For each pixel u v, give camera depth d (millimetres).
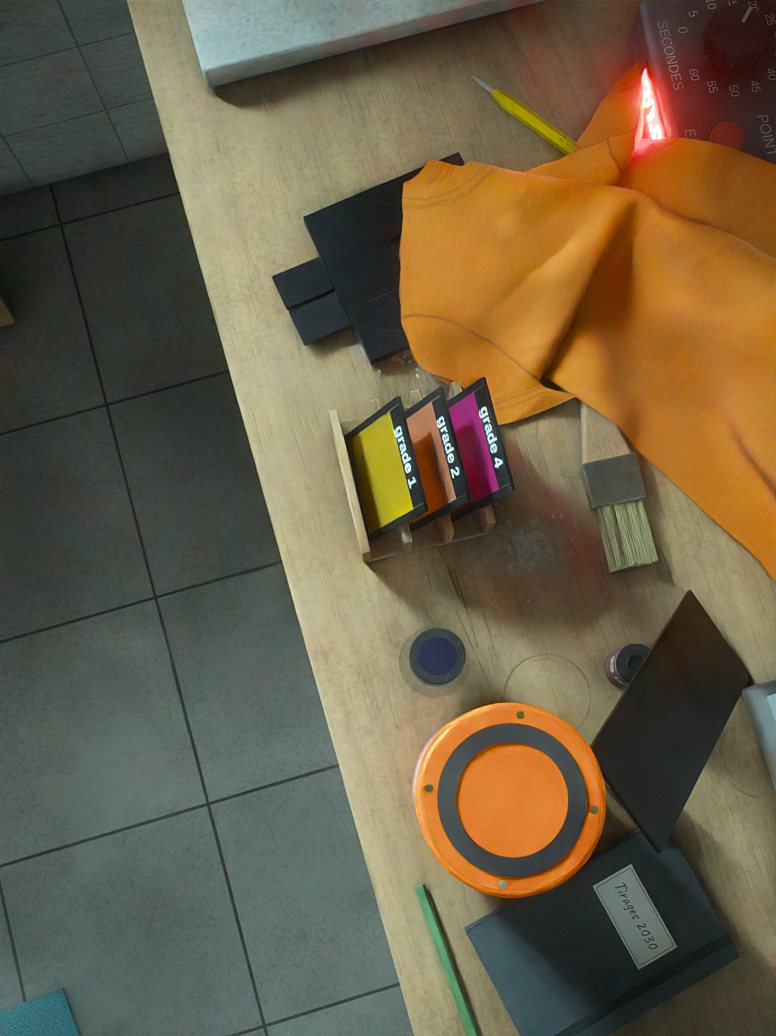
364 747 756
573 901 724
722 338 763
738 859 743
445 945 727
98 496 1669
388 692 763
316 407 802
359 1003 1533
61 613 1635
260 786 1588
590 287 808
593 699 763
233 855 1570
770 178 775
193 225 829
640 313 807
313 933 1550
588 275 790
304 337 802
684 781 678
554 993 713
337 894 1560
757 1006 725
